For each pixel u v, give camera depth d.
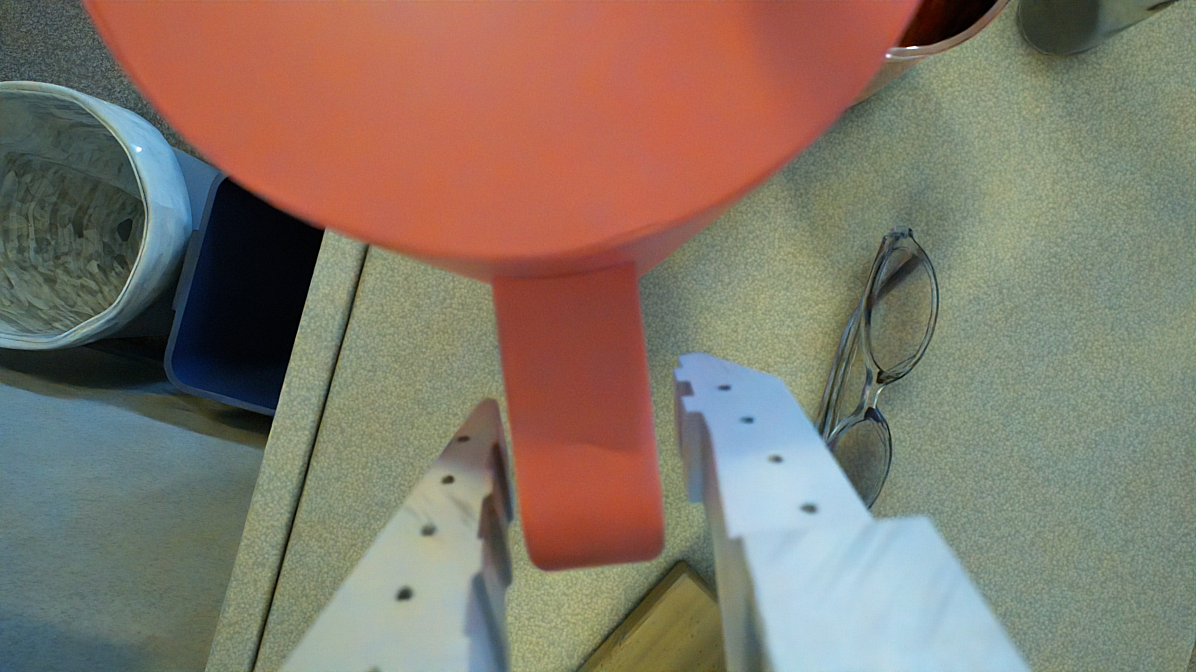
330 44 0.055
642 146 0.055
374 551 0.077
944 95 0.278
